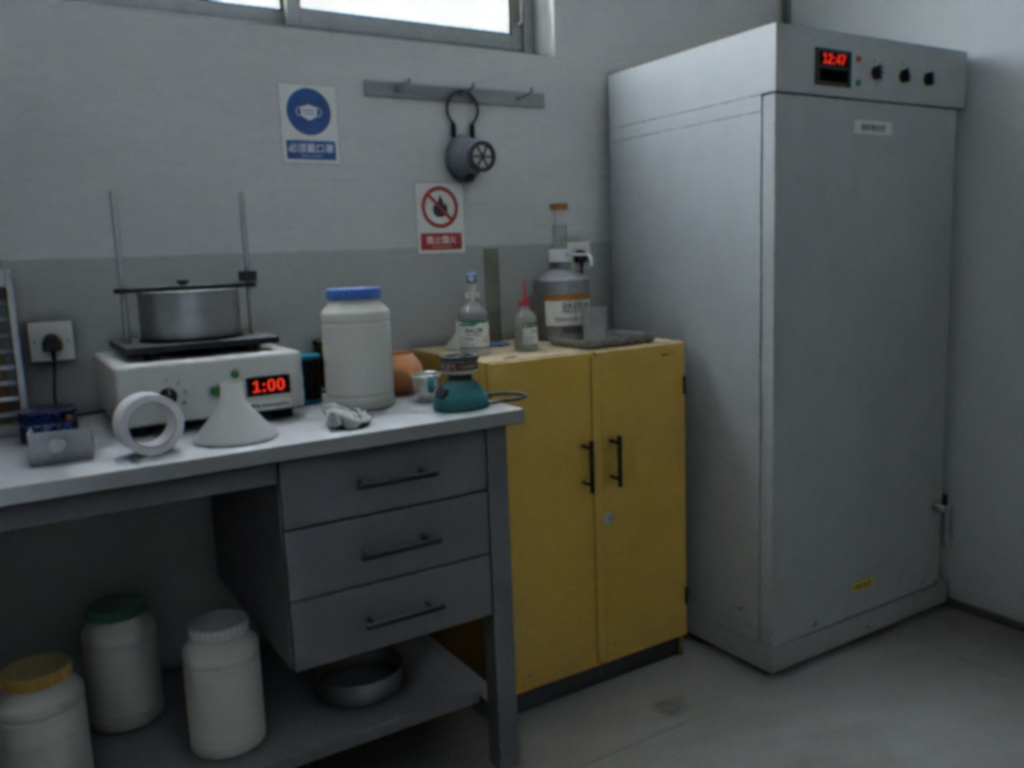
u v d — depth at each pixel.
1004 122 2.422
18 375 1.683
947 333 2.545
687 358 2.419
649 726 2.104
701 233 2.319
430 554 1.737
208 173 2.049
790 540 2.260
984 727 2.050
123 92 1.934
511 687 1.881
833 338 2.268
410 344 2.379
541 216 2.566
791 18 2.995
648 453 2.292
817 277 2.209
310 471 1.583
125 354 1.651
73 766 1.562
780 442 2.199
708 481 2.401
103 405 1.814
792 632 2.304
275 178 2.134
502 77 2.446
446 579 1.764
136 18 1.933
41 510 1.362
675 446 2.342
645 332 2.346
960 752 1.954
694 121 2.296
